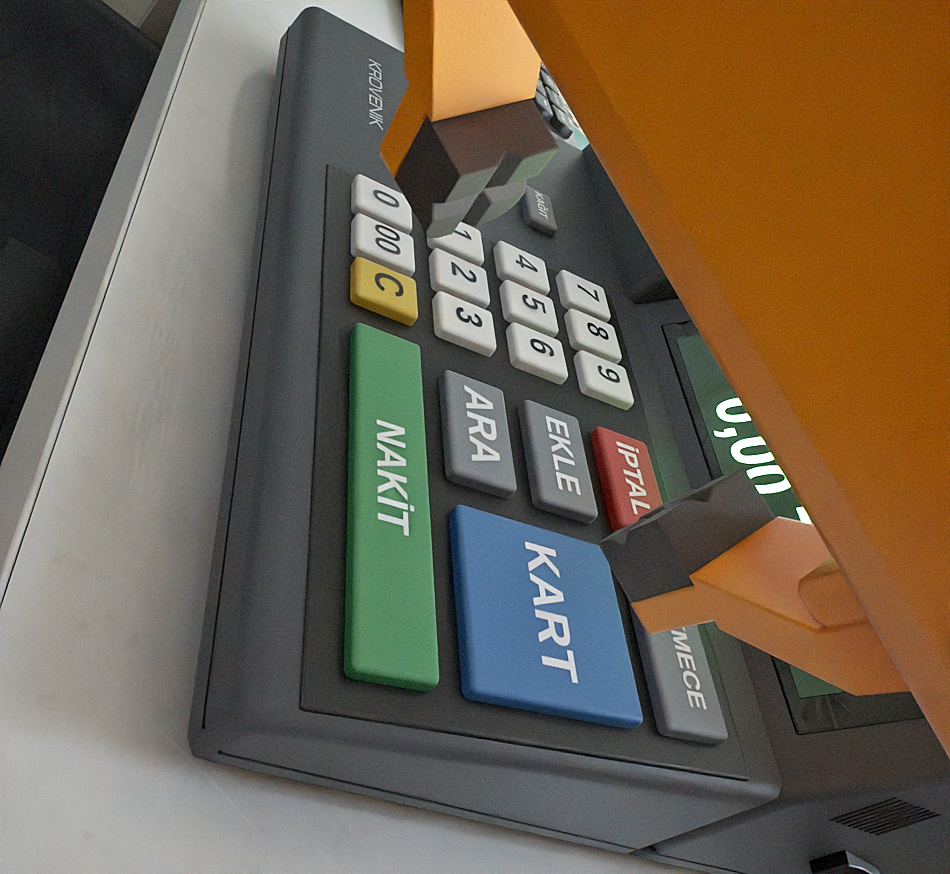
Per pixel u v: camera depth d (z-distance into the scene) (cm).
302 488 20.6
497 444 24.7
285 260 25.8
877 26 5.8
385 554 20.0
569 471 25.8
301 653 18.0
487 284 29.8
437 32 10.8
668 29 7.1
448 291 28.6
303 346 23.6
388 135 12.6
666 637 23.6
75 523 19.6
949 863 29.9
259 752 17.6
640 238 36.9
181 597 20.5
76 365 21.9
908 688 8.7
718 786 22.2
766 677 25.2
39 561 18.5
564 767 20.1
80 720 17.4
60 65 74.1
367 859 20.4
